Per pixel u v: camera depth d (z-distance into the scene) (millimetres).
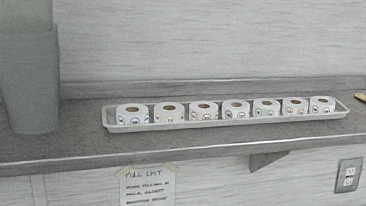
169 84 1056
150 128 892
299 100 1067
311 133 988
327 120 1064
